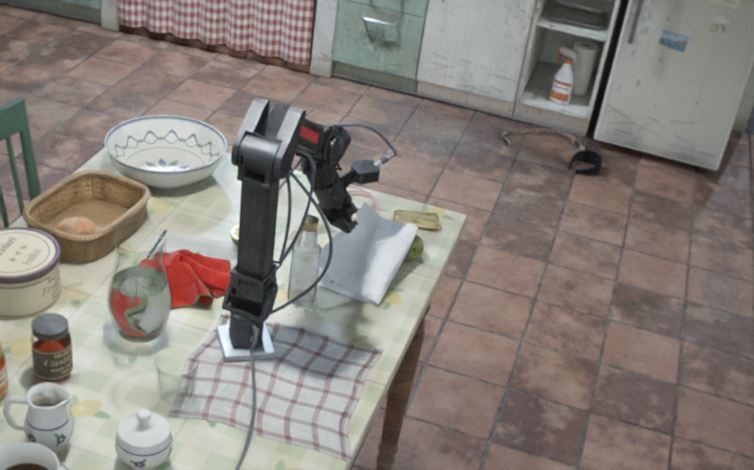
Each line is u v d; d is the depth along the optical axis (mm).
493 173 4137
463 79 4510
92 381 1724
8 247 1860
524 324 3299
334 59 4669
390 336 1912
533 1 4220
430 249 2175
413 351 2435
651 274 3629
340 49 4633
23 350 1771
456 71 4502
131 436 1523
